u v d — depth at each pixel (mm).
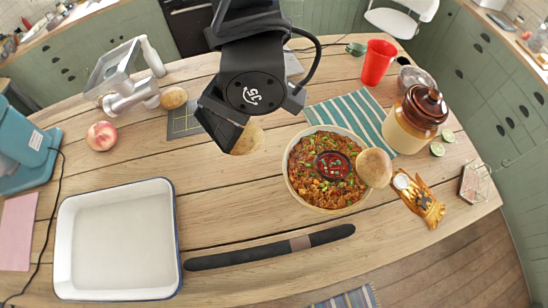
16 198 461
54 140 534
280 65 167
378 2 1659
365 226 443
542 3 768
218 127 315
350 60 701
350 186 423
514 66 927
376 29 1945
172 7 1351
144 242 428
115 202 472
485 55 1128
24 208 447
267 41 182
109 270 392
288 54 698
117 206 467
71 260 394
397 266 1158
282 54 171
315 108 594
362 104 602
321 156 452
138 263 405
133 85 542
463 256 1139
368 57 555
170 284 387
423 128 433
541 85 755
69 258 393
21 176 468
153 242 429
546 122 788
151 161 528
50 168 498
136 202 473
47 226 432
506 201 1206
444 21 1386
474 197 445
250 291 387
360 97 614
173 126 573
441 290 1054
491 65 1105
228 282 396
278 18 169
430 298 1039
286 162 472
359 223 447
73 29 1177
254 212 465
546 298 722
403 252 411
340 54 720
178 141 555
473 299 989
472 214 437
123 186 447
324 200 420
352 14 1755
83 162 530
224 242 435
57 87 1529
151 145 551
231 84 180
